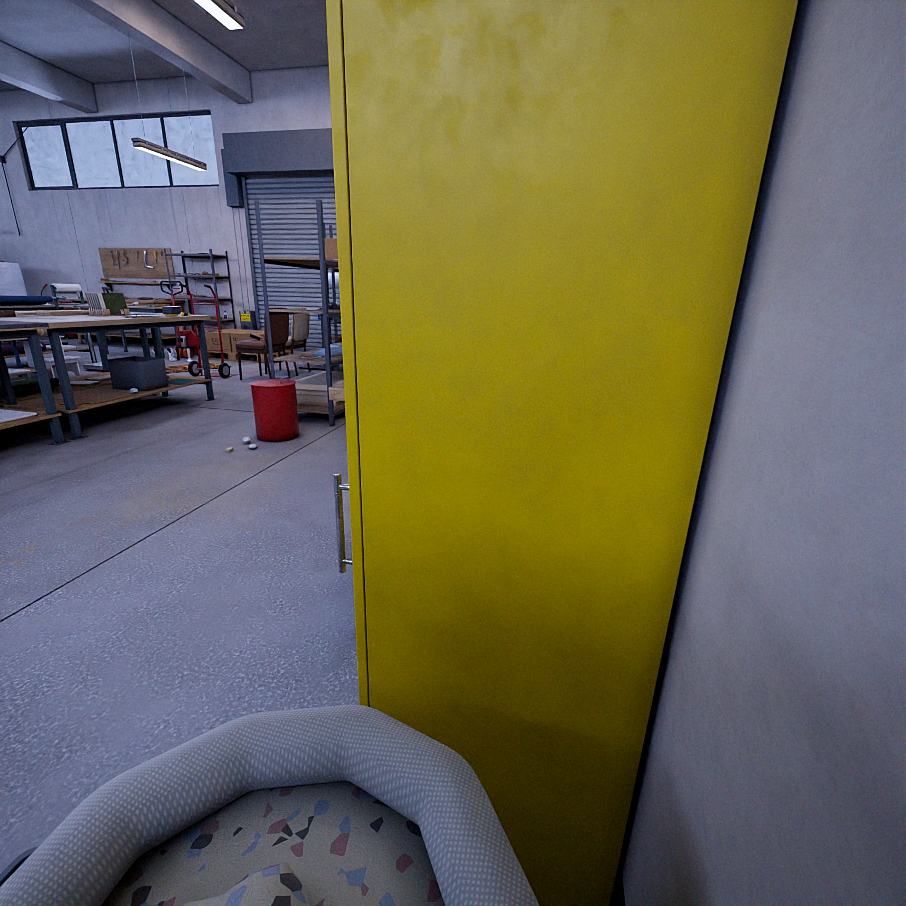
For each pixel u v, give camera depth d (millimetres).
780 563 364
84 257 9655
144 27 5938
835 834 274
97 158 9054
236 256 8938
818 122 370
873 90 304
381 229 534
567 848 769
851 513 286
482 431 581
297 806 532
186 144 8601
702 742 484
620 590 607
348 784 563
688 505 554
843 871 264
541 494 590
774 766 345
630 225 479
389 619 703
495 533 621
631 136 456
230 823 514
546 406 555
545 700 687
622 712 664
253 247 8752
